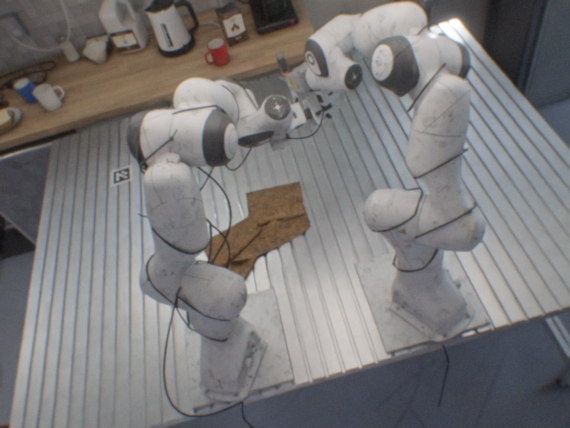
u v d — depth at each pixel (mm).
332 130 1750
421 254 1088
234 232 1544
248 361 1205
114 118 2178
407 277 1154
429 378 2048
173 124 882
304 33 2159
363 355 1232
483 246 1365
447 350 2104
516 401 1931
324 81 1337
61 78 2331
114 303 1479
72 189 1832
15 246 2987
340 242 1452
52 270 1607
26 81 2223
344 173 1615
